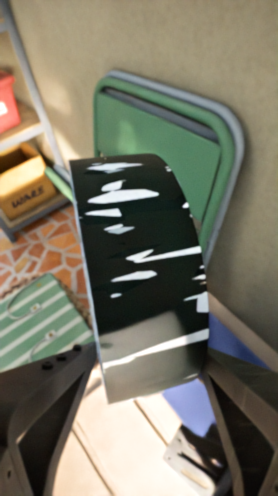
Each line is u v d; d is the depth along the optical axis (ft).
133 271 0.319
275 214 1.482
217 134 1.319
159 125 1.632
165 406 1.312
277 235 1.556
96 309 0.308
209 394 0.376
